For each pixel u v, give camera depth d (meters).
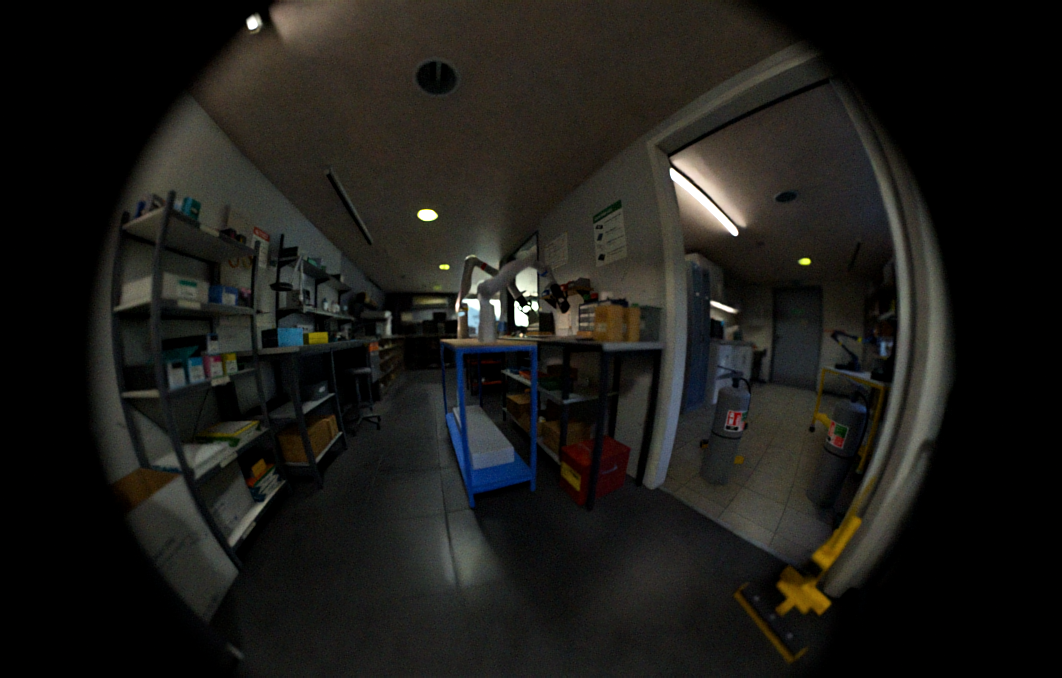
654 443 1.101
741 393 0.932
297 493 0.875
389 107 0.649
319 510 0.811
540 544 0.808
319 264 1.609
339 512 0.842
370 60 0.359
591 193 1.403
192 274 0.416
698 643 0.268
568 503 1.073
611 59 0.439
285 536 0.576
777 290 2.895
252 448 0.847
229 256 0.565
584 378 1.528
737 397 0.935
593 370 1.614
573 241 1.698
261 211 0.822
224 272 0.626
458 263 3.622
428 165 1.199
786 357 2.862
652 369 1.129
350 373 1.736
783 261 1.947
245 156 0.497
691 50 0.278
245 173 0.558
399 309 5.780
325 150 0.784
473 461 1.169
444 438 1.862
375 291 4.462
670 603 0.439
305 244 1.511
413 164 1.158
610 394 1.325
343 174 1.058
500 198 1.737
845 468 0.431
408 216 1.885
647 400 1.166
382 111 0.661
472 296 6.536
